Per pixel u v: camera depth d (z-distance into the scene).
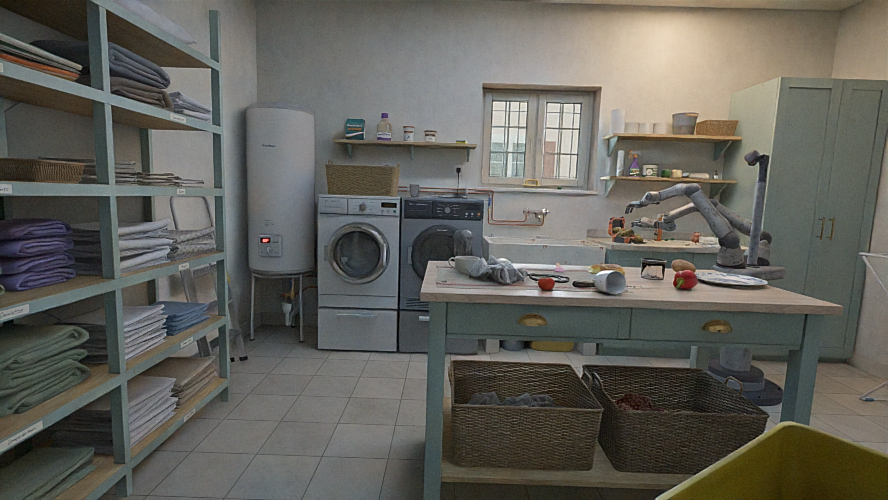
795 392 1.550
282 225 3.369
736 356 2.856
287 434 2.213
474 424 1.629
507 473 1.631
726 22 3.672
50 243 1.488
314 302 3.990
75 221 1.964
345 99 3.774
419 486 1.851
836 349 3.422
